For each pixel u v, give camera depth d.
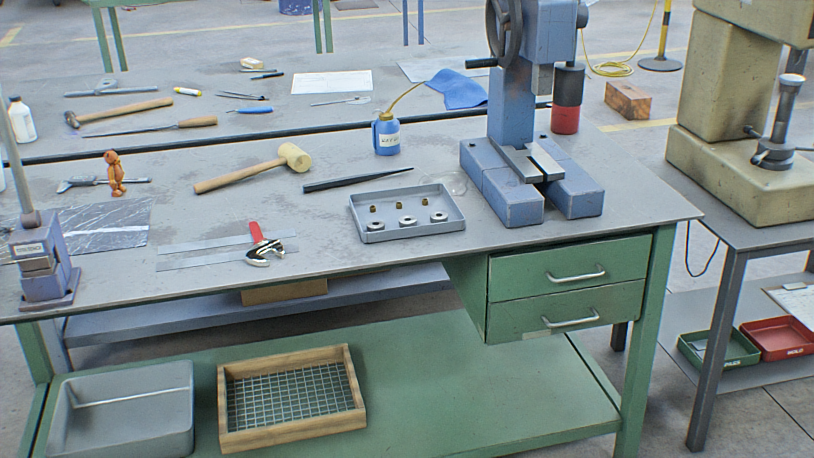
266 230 1.741
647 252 1.837
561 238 1.695
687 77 2.215
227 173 2.017
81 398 2.211
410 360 2.376
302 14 7.125
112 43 6.413
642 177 1.943
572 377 2.290
